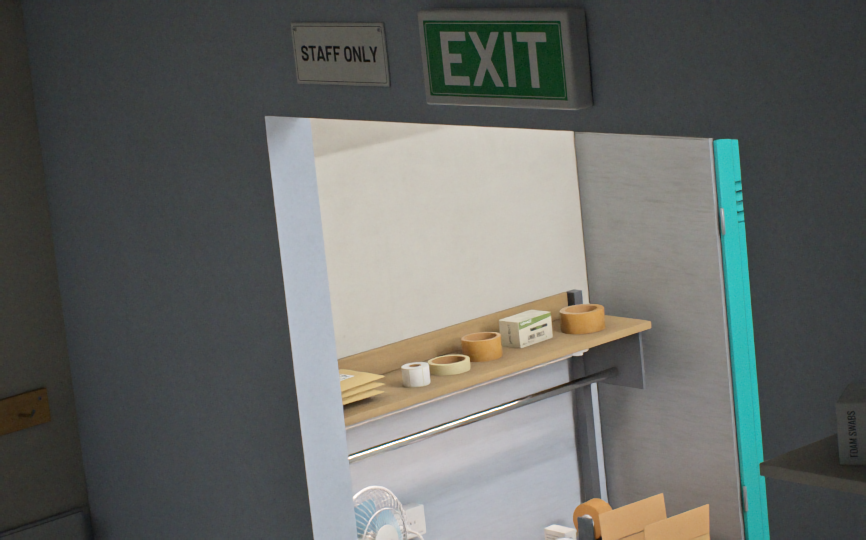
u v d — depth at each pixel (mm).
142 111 4534
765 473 3245
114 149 4631
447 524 5637
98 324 4801
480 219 5635
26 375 4848
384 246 5447
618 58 3574
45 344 4872
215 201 4416
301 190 4320
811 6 3281
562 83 3616
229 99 4321
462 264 5608
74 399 4928
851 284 3327
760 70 3372
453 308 5600
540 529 5841
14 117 4785
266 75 4225
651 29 3512
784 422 3472
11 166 4789
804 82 3317
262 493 4493
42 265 4853
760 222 3429
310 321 4356
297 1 4118
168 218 4541
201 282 4502
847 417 3184
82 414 4916
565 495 5889
